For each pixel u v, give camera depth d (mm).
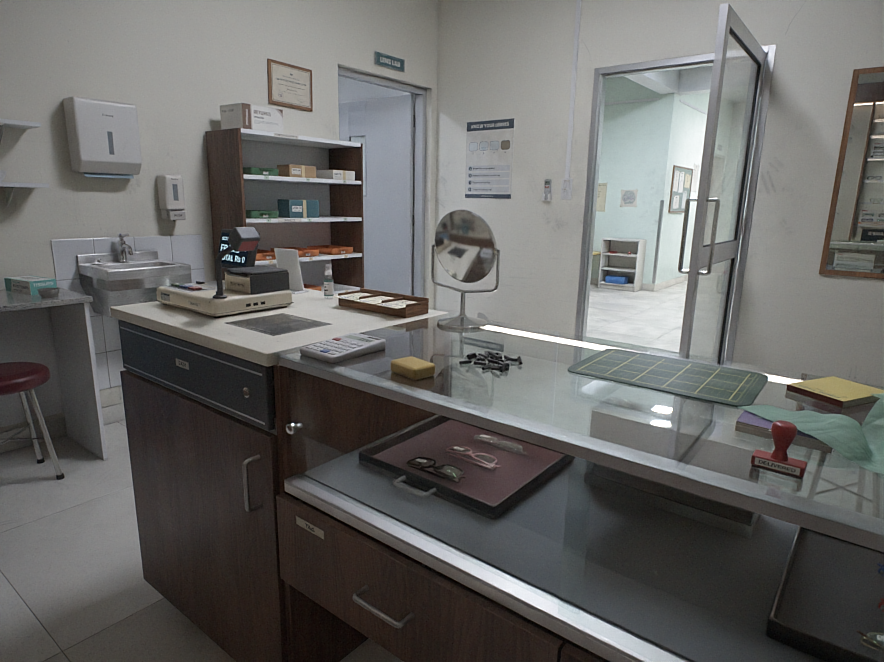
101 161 2743
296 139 3355
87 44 2732
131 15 2862
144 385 1476
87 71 2750
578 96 4004
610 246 8560
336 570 1079
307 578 1147
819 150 3196
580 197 4118
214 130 3171
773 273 3437
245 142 3426
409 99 4752
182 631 1621
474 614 871
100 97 2811
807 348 3392
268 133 3181
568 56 4001
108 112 2732
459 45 4536
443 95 4711
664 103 7790
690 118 8391
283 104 3607
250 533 1259
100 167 2761
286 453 1168
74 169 2729
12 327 2660
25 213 2644
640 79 6911
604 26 3814
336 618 1368
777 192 3355
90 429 2691
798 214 3308
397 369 980
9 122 2406
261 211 3226
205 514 1381
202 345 1252
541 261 4401
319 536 1095
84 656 1526
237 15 3294
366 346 1104
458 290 1382
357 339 1149
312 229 3920
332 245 3973
